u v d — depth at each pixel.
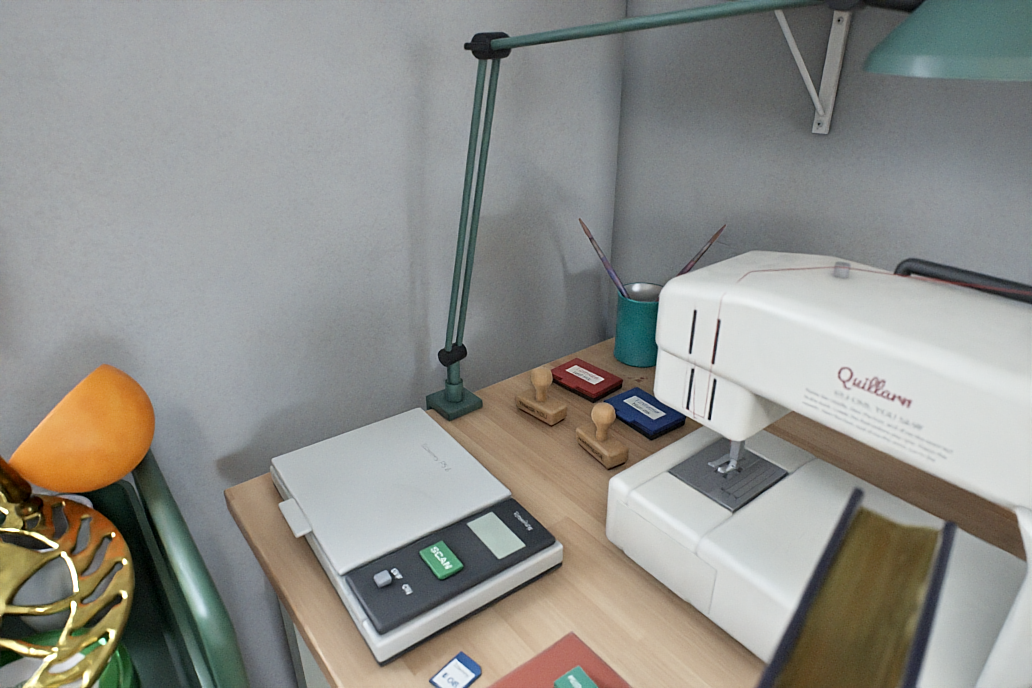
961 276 0.417
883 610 0.238
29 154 0.531
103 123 0.555
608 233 0.998
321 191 0.694
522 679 0.464
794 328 0.402
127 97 0.559
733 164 0.806
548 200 0.899
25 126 0.524
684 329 0.473
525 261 0.912
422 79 0.722
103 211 0.577
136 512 0.564
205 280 0.652
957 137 0.612
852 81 0.671
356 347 0.789
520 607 0.521
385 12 0.671
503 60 0.777
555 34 0.515
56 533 0.526
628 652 0.484
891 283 0.432
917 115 0.633
